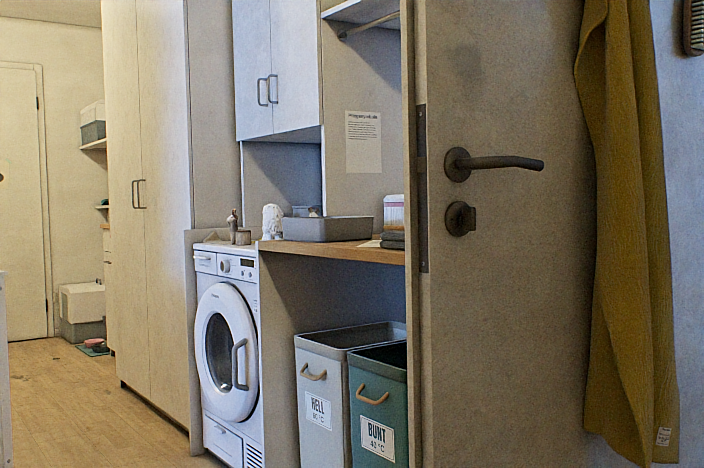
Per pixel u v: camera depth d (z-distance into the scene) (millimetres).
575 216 1131
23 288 5044
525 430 1075
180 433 2946
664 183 1097
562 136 1107
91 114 4931
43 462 2649
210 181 2731
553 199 1098
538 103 1071
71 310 4877
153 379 3174
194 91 2683
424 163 947
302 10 2285
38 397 3552
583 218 1143
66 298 4973
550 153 1091
